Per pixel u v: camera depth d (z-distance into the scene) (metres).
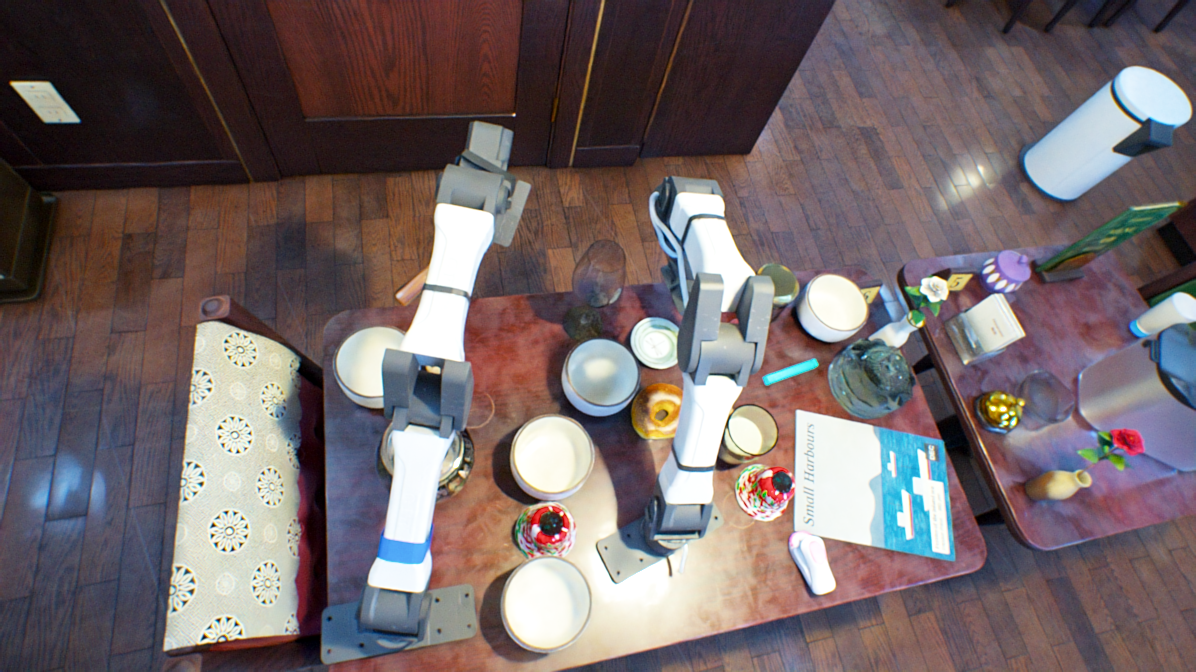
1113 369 1.190
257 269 1.734
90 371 1.541
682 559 0.930
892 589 1.020
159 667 1.315
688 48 1.764
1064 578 1.778
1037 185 2.464
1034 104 2.716
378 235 1.849
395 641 0.797
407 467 0.730
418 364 0.719
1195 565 1.875
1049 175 2.414
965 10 2.933
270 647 0.810
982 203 2.385
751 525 1.023
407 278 1.806
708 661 1.513
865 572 1.024
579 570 0.877
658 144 2.116
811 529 1.032
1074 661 1.680
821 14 1.747
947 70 2.707
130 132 1.605
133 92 1.504
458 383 0.675
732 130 2.127
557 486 0.978
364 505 0.929
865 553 1.038
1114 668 1.693
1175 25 3.207
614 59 1.712
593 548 0.963
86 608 1.337
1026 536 1.106
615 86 1.802
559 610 0.903
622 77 1.777
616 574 0.942
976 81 2.711
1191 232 2.361
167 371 1.573
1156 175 2.654
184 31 1.386
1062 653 1.684
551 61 1.681
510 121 1.850
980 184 2.430
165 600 1.367
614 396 1.061
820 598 0.992
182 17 1.357
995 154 2.524
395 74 1.628
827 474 1.079
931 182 2.383
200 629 0.694
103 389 1.529
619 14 1.583
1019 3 2.812
